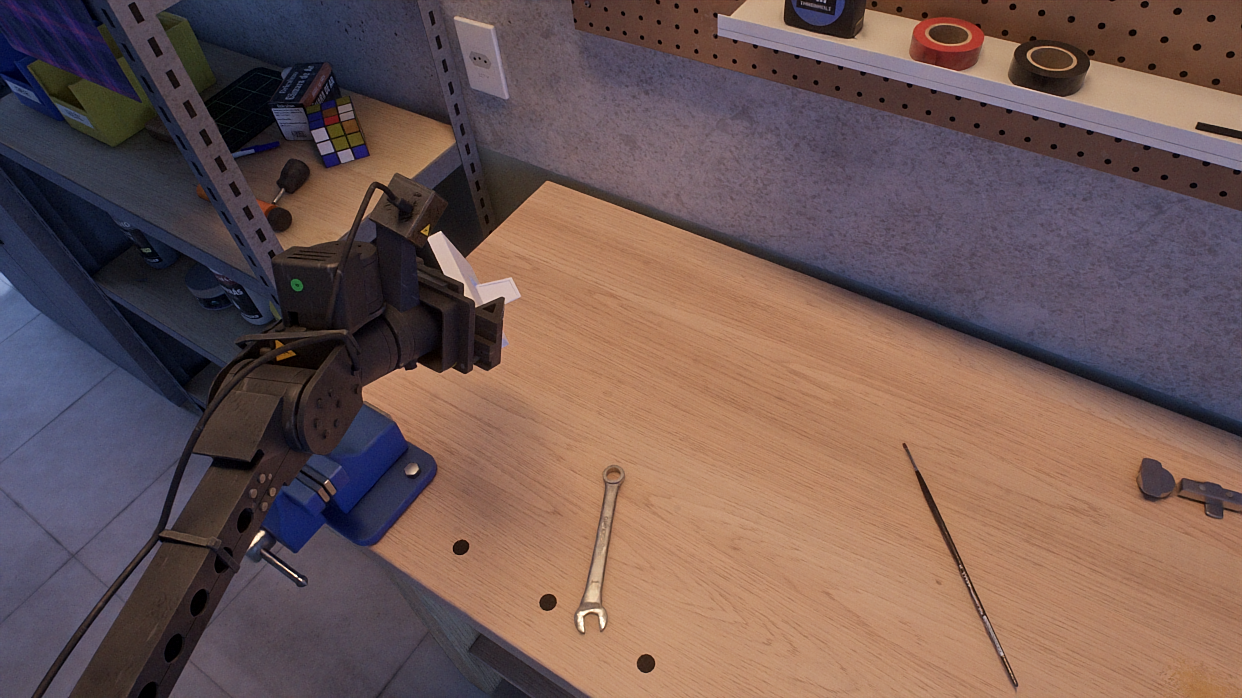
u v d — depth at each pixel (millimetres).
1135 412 902
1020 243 887
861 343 998
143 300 1706
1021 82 665
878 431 913
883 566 808
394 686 1648
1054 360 974
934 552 813
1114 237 818
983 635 755
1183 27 634
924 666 741
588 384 989
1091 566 790
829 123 920
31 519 1980
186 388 2093
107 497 2006
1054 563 795
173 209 1210
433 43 1137
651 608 799
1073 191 809
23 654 1747
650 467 905
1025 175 827
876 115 878
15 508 2005
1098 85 665
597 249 1147
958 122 804
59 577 1867
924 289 1013
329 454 813
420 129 1296
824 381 965
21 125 1414
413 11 1189
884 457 890
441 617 1303
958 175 872
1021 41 714
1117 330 893
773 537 838
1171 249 792
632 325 1047
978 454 883
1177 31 638
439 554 855
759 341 1013
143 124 1364
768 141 988
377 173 1227
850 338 1005
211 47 1543
